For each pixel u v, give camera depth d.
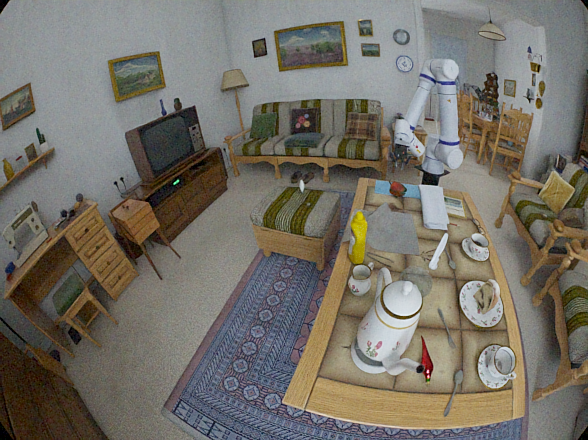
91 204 1.099
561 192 0.790
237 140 3.402
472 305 0.502
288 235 1.342
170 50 1.759
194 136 1.971
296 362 0.956
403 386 0.385
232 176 2.958
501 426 0.341
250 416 0.721
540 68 1.021
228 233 1.910
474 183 2.168
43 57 0.493
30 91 0.514
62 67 0.724
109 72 1.196
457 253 0.697
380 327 0.328
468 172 2.423
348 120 2.376
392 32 1.825
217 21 2.219
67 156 1.067
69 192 1.145
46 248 0.727
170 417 0.668
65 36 0.587
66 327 1.002
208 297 1.352
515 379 0.259
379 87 2.345
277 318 1.187
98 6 0.700
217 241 1.834
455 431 0.458
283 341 1.063
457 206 0.921
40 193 0.862
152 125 1.477
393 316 0.301
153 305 1.294
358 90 2.475
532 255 0.899
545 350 0.508
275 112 2.749
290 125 2.782
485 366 0.335
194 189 2.084
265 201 1.452
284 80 2.726
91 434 0.330
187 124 1.849
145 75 1.577
